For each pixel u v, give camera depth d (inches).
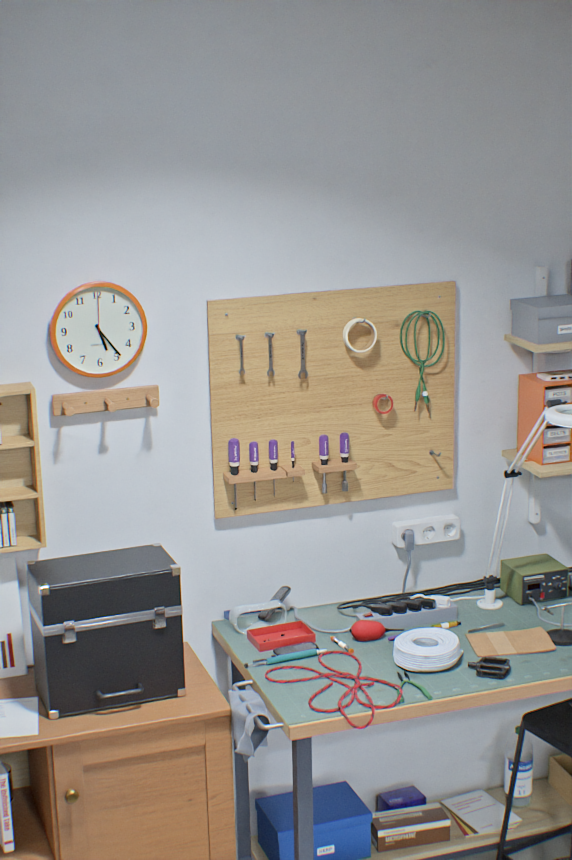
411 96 150.49
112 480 150.56
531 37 153.18
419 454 160.29
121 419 149.18
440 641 146.28
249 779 165.26
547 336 154.13
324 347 153.26
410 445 159.63
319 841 158.22
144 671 141.85
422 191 153.63
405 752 171.33
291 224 149.79
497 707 174.02
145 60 140.58
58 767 137.53
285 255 150.45
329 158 149.30
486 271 158.52
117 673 140.85
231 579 157.99
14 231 140.68
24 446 143.18
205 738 141.93
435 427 160.08
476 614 158.04
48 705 139.68
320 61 146.34
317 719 134.62
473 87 152.49
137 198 143.82
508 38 152.36
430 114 151.69
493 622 155.81
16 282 142.02
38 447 143.59
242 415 152.19
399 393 157.55
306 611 159.77
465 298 158.53
